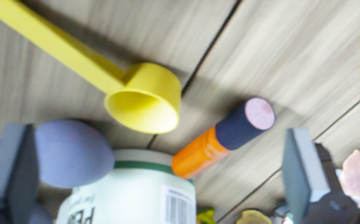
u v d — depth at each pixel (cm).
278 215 73.4
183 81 46.1
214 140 51.3
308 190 17.2
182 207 57.8
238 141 50.0
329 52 43.8
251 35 41.1
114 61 42.8
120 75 41.7
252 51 43.0
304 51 43.4
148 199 55.1
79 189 56.1
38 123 50.9
